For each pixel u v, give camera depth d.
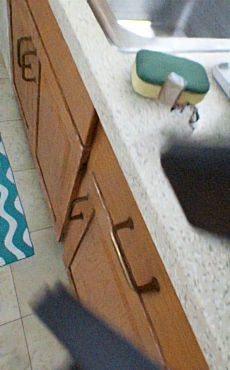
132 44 0.458
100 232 0.605
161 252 0.317
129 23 0.846
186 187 0.076
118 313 0.587
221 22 0.771
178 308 0.364
